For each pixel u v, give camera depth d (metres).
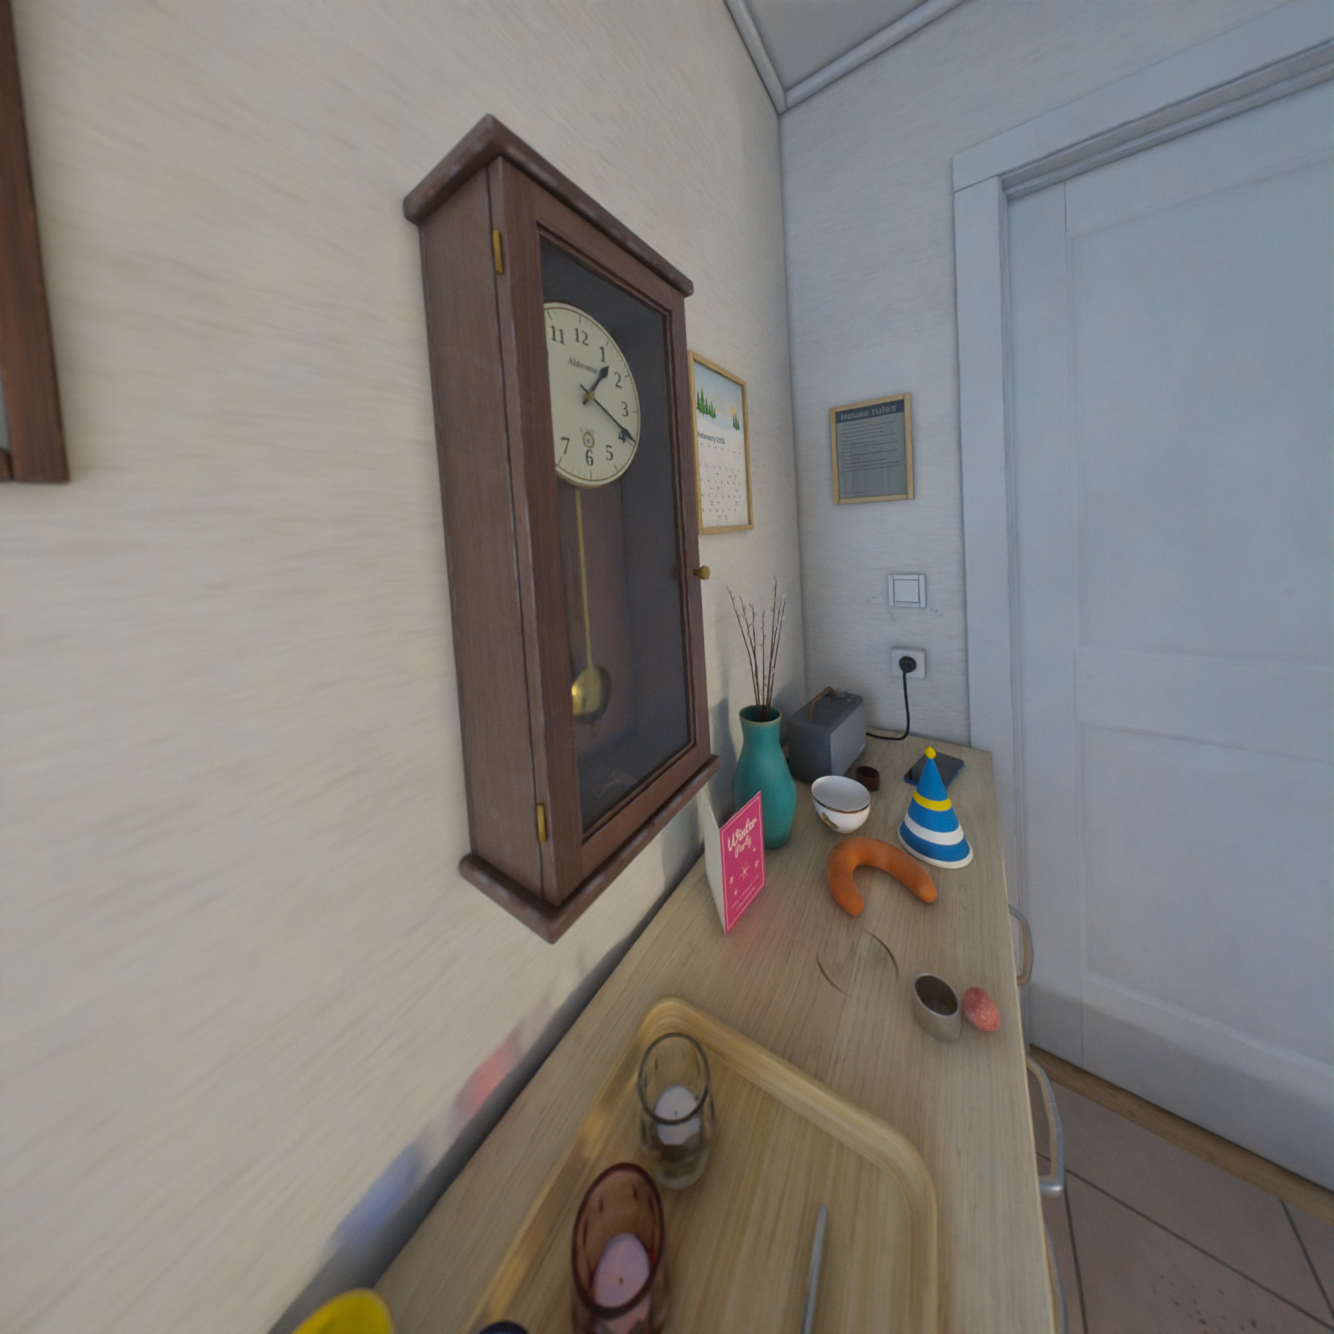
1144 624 0.902
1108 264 0.894
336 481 0.326
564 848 0.344
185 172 0.266
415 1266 0.327
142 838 0.245
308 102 0.318
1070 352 0.936
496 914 0.425
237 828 0.277
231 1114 0.272
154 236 0.255
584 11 0.560
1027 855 1.039
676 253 0.729
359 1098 0.328
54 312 0.226
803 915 0.597
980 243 0.939
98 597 0.235
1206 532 0.845
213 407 0.273
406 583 0.365
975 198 0.939
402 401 0.366
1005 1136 0.376
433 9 0.396
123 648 0.242
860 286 1.090
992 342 0.940
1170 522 0.871
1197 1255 0.758
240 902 0.277
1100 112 0.823
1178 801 0.892
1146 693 0.905
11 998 0.211
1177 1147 0.885
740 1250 0.323
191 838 0.261
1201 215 0.821
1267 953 0.839
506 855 0.370
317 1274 0.305
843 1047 0.446
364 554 0.340
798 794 0.860
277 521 0.297
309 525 0.312
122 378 0.244
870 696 1.146
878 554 1.110
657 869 0.641
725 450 0.842
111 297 0.241
